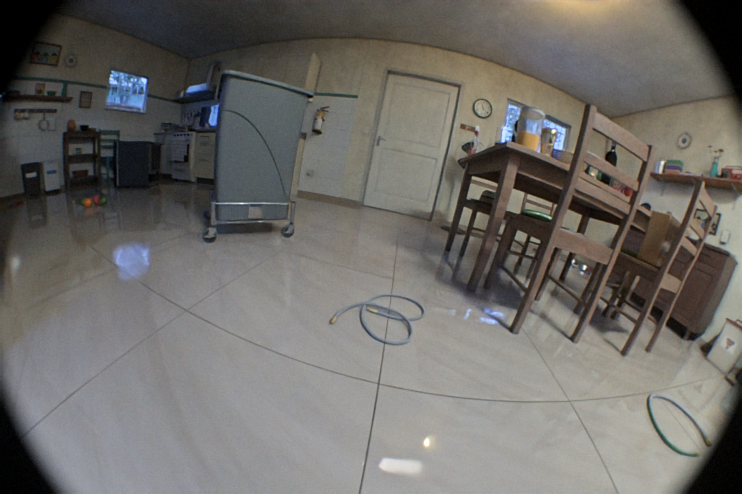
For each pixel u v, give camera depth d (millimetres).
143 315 428
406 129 2817
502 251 1032
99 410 170
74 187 1503
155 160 2169
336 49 2481
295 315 641
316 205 2536
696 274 670
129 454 145
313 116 2862
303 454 275
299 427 323
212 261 818
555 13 956
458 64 2311
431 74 2429
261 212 1104
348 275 977
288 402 368
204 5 1364
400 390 452
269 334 537
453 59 2297
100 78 1297
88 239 632
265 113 906
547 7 939
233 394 345
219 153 861
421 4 1502
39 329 181
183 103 3026
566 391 446
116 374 251
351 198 3170
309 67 2354
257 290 714
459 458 296
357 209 2791
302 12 1816
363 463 280
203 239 947
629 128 1654
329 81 2665
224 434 263
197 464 195
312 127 2918
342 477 250
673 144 995
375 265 1147
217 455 224
